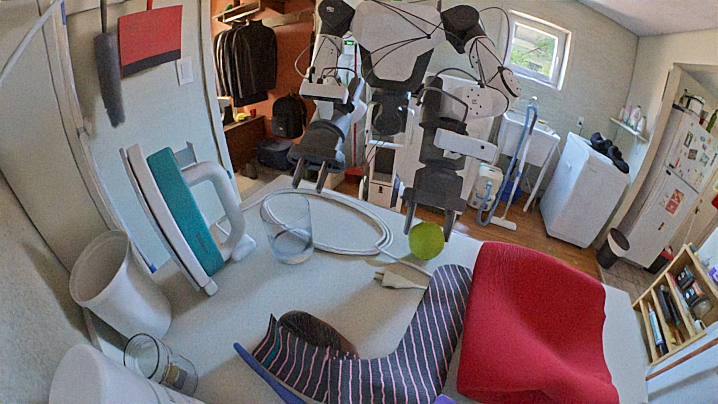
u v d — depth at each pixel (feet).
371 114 2.741
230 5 5.253
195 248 0.891
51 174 0.396
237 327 0.939
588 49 3.916
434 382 0.778
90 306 0.407
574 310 0.928
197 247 0.900
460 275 1.254
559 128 5.992
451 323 1.017
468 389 0.653
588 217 4.591
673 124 1.974
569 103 5.352
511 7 4.617
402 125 2.702
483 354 0.734
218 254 1.029
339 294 1.157
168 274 1.099
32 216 0.297
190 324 0.891
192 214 0.849
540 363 0.616
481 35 1.666
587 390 0.451
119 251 0.750
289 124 6.647
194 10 1.779
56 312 0.260
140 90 1.686
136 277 0.674
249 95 6.423
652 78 2.212
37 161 0.298
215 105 2.784
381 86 2.385
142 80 1.654
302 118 7.274
